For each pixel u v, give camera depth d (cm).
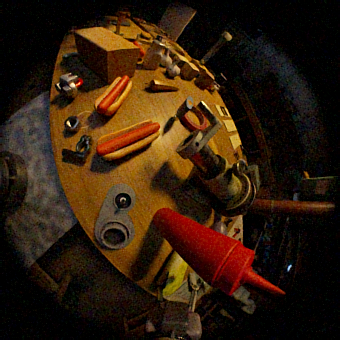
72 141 12.2
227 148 34.9
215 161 14.5
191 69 23.5
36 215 13.0
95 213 13.3
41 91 37.5
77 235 58.8
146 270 15.6
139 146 15.6
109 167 15.4
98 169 14.4
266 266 74.7
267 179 102.4
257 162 110.6
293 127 61.4
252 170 36.0
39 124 14.6
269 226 102.8
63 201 19.1
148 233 17.3
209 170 15.1
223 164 14.6
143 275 15.1
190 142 12.7
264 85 73.3
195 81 32.3
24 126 10.8
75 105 12.1
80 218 11.9
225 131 36.3
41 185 15.4
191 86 29.7
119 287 63.5
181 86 26.8
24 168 11.5
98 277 56.6
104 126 15.2
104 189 14.6
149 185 18.5
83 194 12.8
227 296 69.8
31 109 11.5
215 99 37.9
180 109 18.0
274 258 75.4
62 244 48.3
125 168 16.7
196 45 80.2
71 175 12.0
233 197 16.5
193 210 23.1
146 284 14.8
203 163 14.6
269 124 100.0
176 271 14.2
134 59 12.8
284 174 102.8
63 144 11.3
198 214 23.8
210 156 14.1
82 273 49.5
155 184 19.1
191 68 23.2
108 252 13.0
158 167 19.8
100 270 60.4
